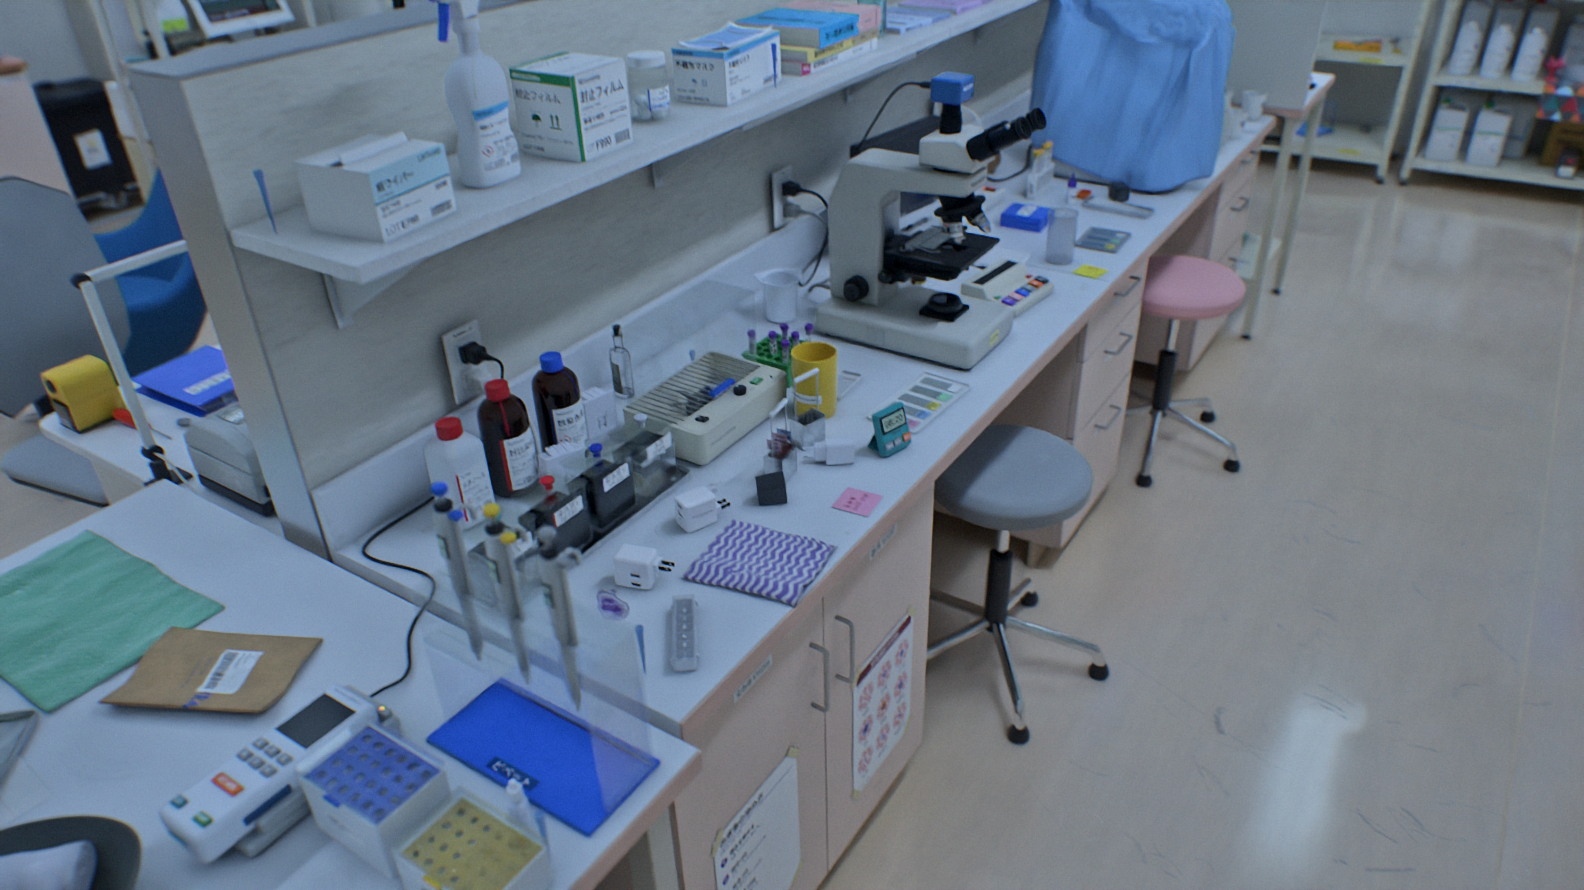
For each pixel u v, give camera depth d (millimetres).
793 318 2205
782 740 1594
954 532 2883
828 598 1597
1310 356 3673
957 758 2220
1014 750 2233
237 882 1105
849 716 1791
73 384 1991
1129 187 2740
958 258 1954
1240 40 3367
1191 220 3216
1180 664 2432
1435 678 2370
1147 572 2714
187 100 1264
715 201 2175
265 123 1350
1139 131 2754
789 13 2049
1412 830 2036
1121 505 2964
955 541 2849
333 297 1486
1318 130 5342
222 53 1339
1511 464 3076
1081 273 2369
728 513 1636
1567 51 4776
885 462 1744
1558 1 4851
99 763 1248
